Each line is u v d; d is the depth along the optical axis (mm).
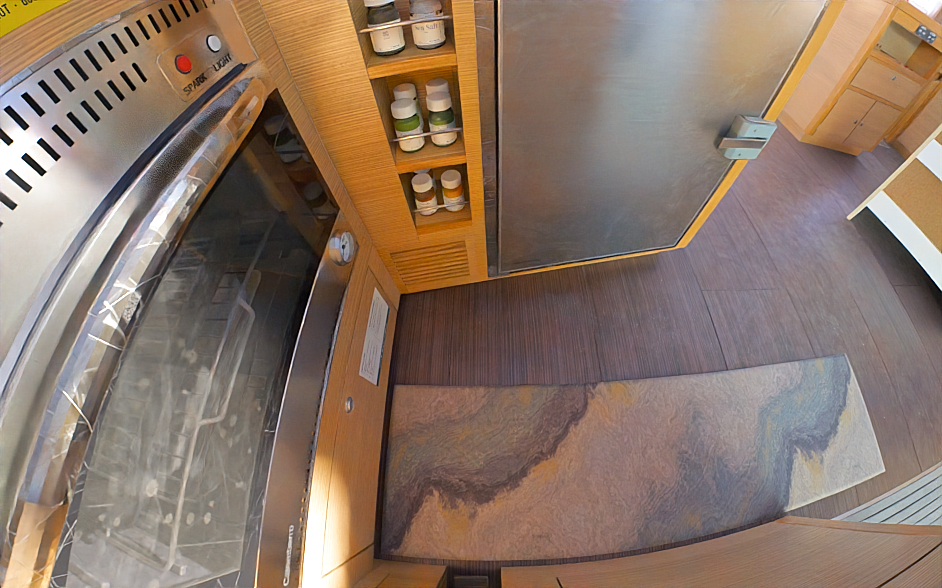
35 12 55
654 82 381
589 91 389
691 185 594
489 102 397
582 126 441
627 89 390
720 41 322
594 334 809
